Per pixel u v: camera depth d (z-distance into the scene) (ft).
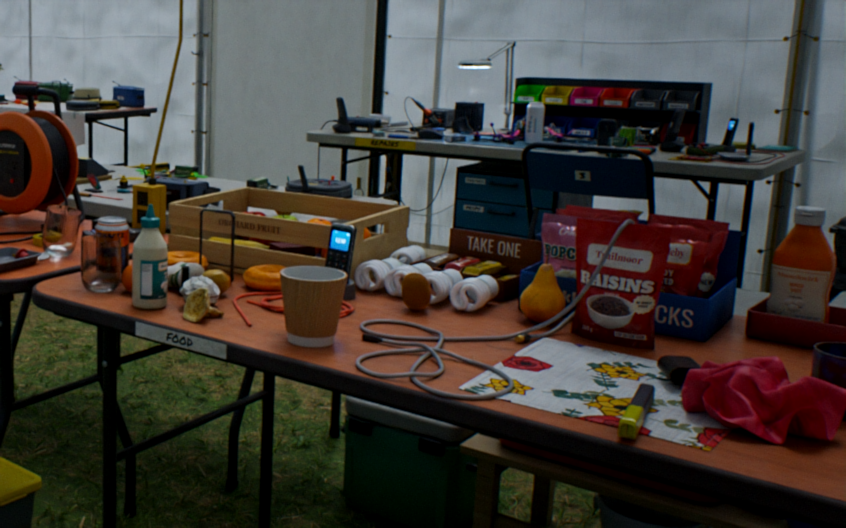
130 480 8.602
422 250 6.891
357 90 18.070
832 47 13.244
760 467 3.850
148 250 5.929
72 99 21.507
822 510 3.609
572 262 5.809
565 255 5.826
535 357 5.112
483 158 14.112
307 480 9.265
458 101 16.811
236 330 5.596
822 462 3.892
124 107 20.607
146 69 21.419
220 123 20.266
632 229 5.257
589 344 5.329
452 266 6.470
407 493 8.396
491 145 13.916
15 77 22.915
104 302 6.170
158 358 12.779
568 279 5.771
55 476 9.454
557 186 12.456
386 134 15.430
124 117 20.461
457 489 8.189
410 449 8.309
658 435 4.141
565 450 4.215
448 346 5.305
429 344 5.339
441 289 6.010
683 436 4.130
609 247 5.222
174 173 11.214
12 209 8.496
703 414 4.361
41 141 8.210
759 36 13.781
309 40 18.617
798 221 5.326
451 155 14.427
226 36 19.884
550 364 5.007
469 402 4.521
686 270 5.426
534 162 12.511
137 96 20.428
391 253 6.913
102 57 22.246
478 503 7.651
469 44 16.563
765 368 4.366
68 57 22.979
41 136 8.219
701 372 4.474
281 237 6.623
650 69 14.755
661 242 5.170
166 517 8.660
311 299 5.208
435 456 8.169
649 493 6.867
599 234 5.369
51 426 10.630
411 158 17.521
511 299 6.202
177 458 9.773
